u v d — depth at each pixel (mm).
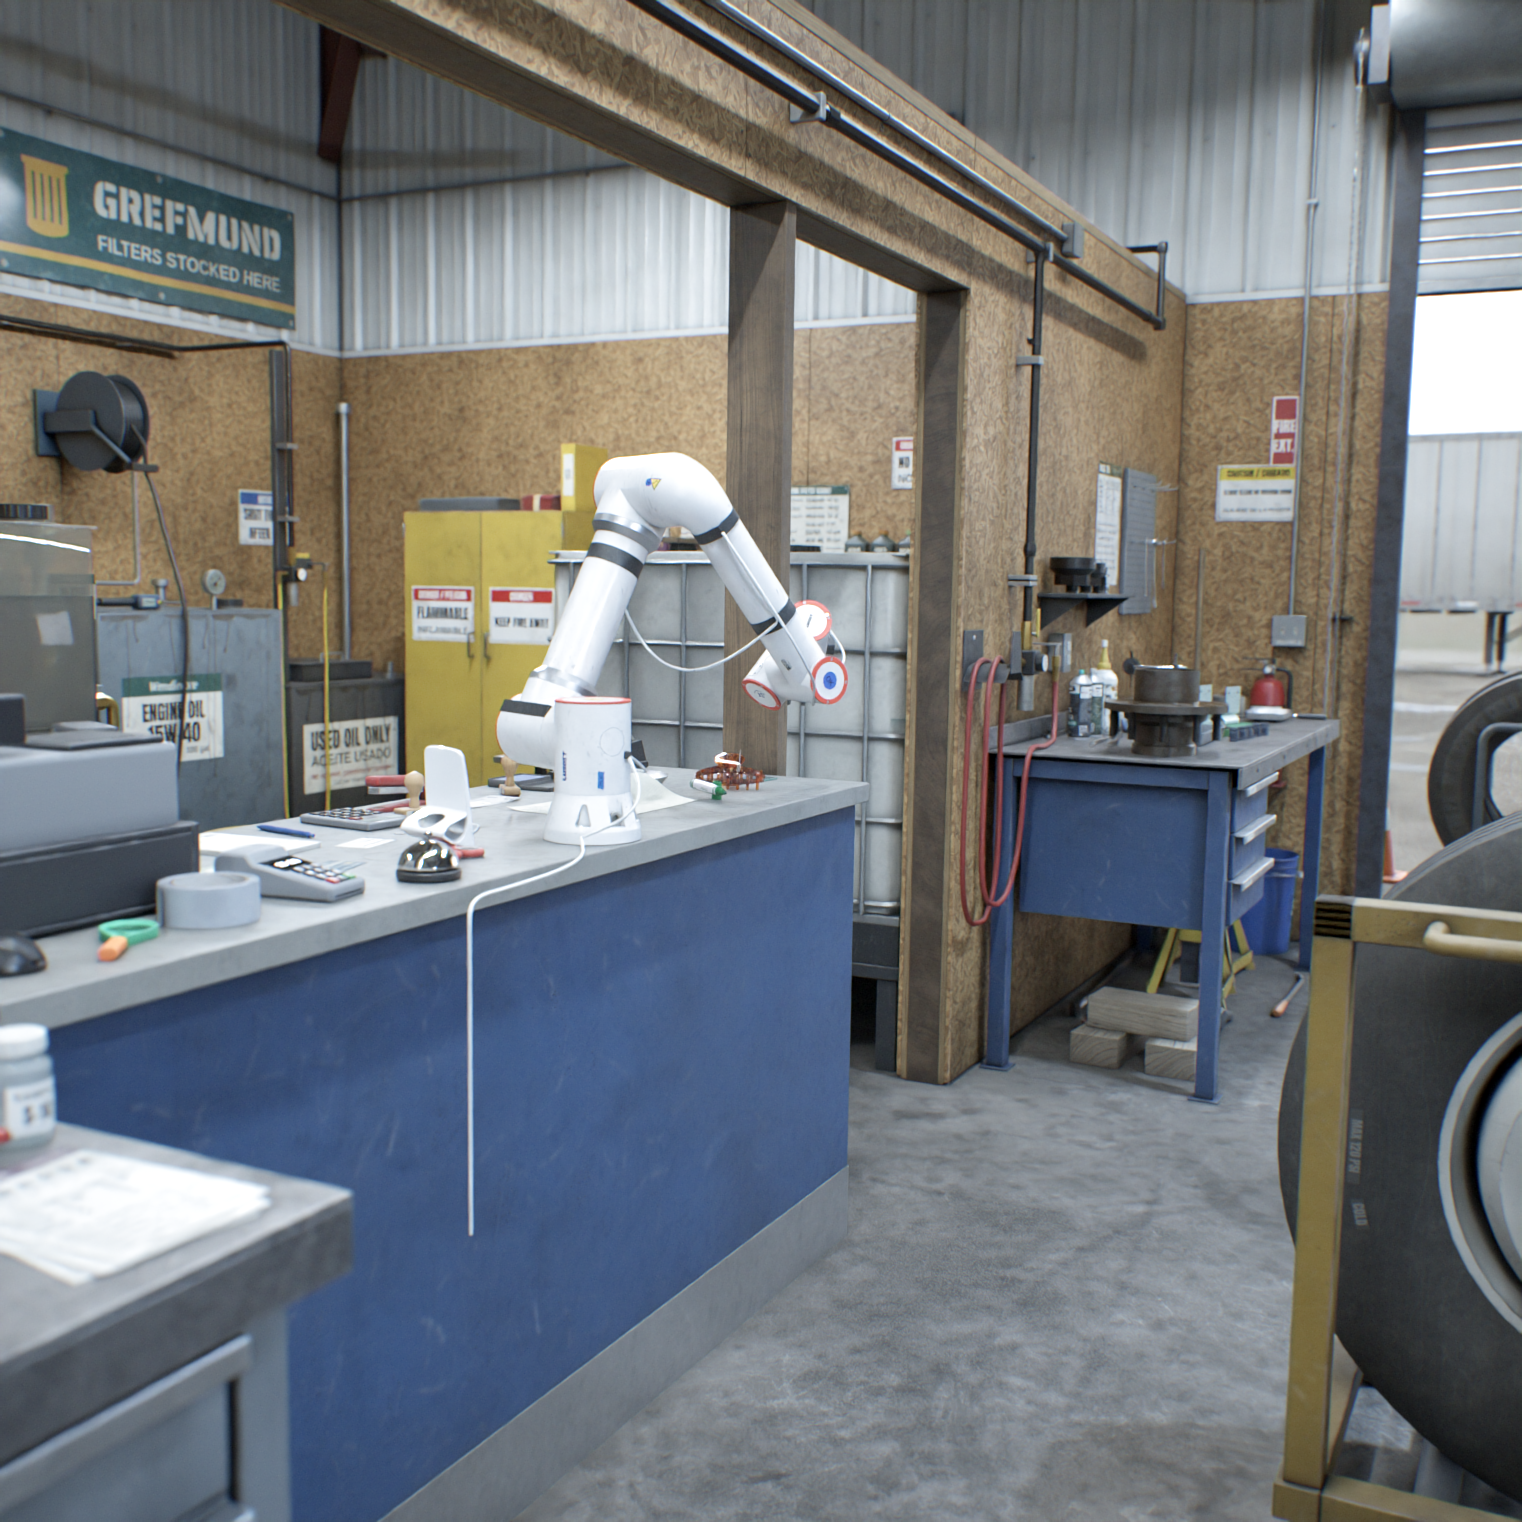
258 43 7514
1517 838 2204
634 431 7390
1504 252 5657
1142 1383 2755
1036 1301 3065
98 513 6866
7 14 6349
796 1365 2799
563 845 2412
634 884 2519
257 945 1762
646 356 7326
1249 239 6101
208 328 7333
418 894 2018
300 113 7783
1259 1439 2578
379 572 8137
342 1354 1977
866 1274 3174
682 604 4641
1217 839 4209
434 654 7446
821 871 3142
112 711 3743
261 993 1814
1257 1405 2686
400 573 8078
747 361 3291
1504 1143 2211
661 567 4690
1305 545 6113
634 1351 2609
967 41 6521
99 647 6019
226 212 7352
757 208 3249
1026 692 4565
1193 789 4280
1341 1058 2082
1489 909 2203
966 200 3891
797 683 2689
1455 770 7137
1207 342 6206
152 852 1860
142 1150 1246
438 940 2092
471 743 7397
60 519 6699
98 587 6891
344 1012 1940
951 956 4338
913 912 4374
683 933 2669
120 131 6816
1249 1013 5190
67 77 6609
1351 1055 2304
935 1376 2768
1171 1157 3857
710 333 7164
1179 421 6251
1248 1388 2743
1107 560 5452
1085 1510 2372
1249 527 6199
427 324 7860
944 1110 4178
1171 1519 2352
